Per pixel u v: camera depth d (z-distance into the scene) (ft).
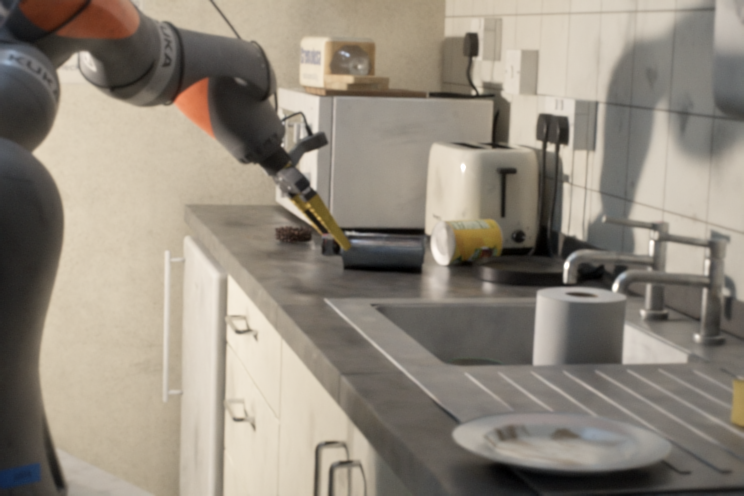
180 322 11.173
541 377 5.564
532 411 5.068
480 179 8.742
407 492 4.865
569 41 8.705
